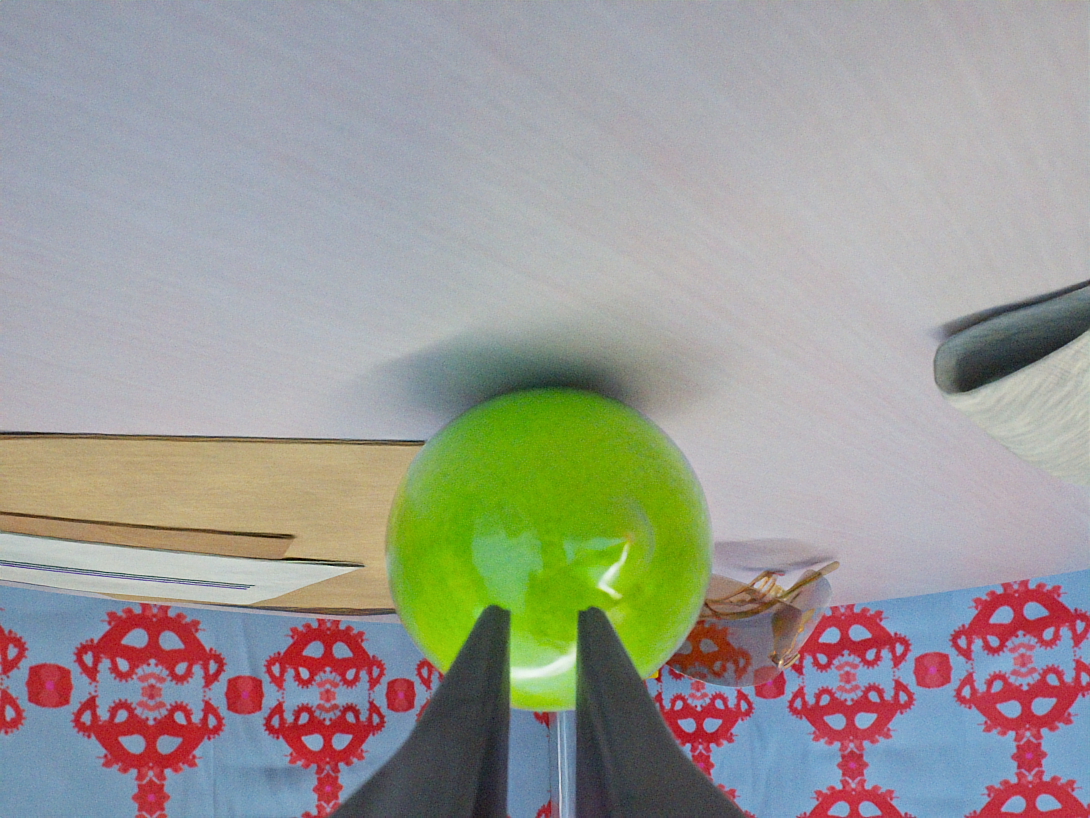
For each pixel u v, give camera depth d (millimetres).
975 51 58
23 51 54
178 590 386
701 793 58
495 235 87
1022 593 593
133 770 511
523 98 66
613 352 120
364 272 94
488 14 56
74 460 164
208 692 573
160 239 84
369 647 694
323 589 393
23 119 62
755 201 81
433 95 65
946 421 159
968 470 203
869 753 646
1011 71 60
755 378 132
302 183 76
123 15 52
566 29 58
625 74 63
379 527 239
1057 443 120
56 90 59
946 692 616
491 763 68
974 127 68
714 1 55
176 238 84
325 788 625
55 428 148
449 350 118
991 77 61
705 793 58
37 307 97
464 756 62
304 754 620
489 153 73
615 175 77
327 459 169
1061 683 555
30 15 51
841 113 67
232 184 75
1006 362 120
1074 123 66
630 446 112
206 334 109
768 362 125
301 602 465
